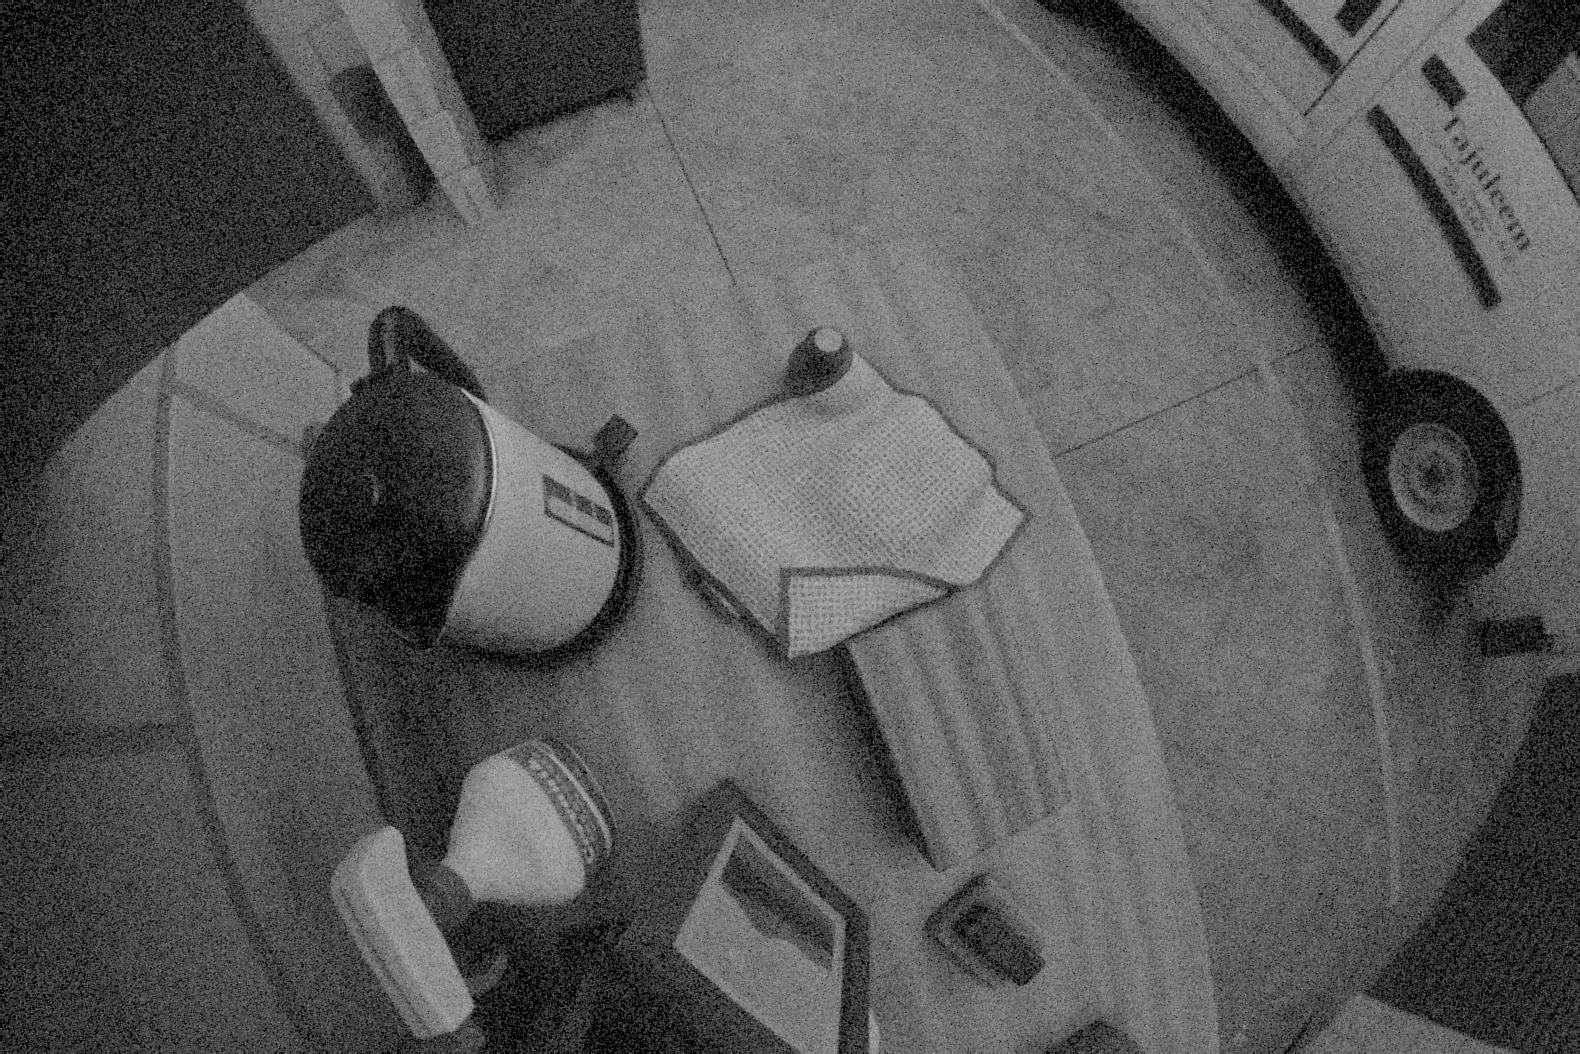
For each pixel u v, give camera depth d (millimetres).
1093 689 441
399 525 225
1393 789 1254
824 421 477
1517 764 1221
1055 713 436
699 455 449
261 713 253
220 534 264
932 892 399
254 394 329
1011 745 348
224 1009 118
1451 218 797
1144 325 1578
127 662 160
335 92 1110
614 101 1689
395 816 328
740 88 1721
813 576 408
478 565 244
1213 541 1429
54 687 108
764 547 413
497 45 1238
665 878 265
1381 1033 758
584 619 388
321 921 219
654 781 412
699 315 499
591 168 1609
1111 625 454
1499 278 705
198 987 112
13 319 68
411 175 1435
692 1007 198
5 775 65
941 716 351
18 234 53
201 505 250
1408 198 931
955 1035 366
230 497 282
